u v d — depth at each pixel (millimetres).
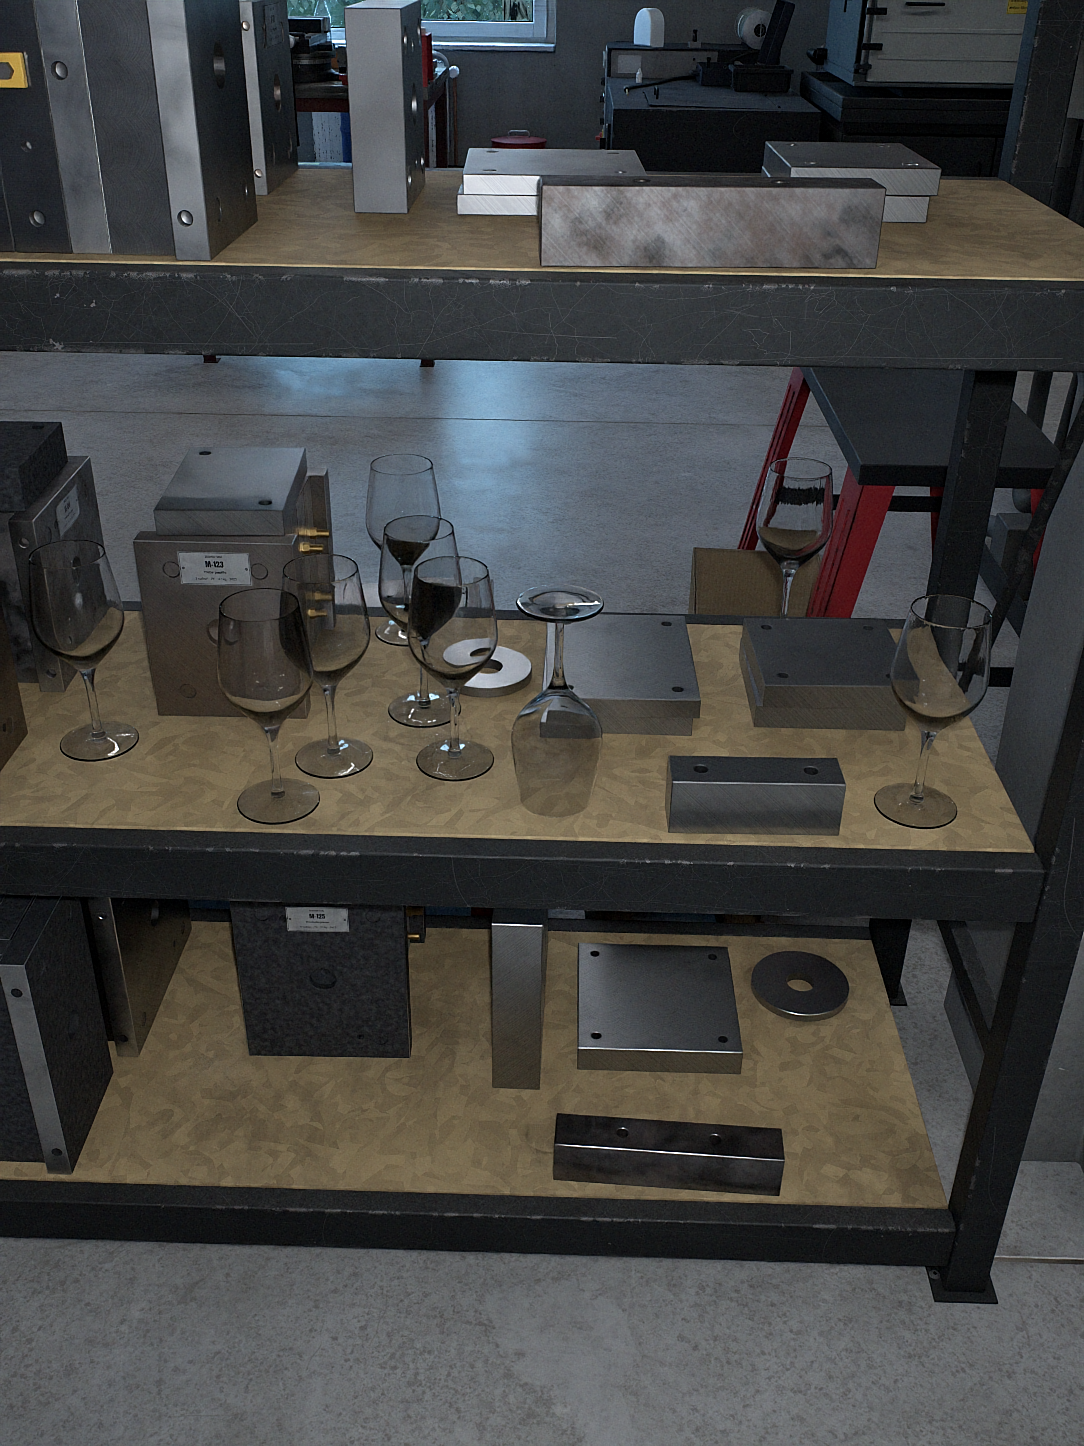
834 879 1215
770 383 4487
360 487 3610
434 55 6009
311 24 4265
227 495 1353
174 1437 1338
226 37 1014
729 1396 1382
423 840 1233
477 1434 1344
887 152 1212
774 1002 1727
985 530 1543
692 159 5000
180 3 909
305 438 3950
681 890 1226
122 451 3834
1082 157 3193
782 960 1797
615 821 1261
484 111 6645
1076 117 3133
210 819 1256
